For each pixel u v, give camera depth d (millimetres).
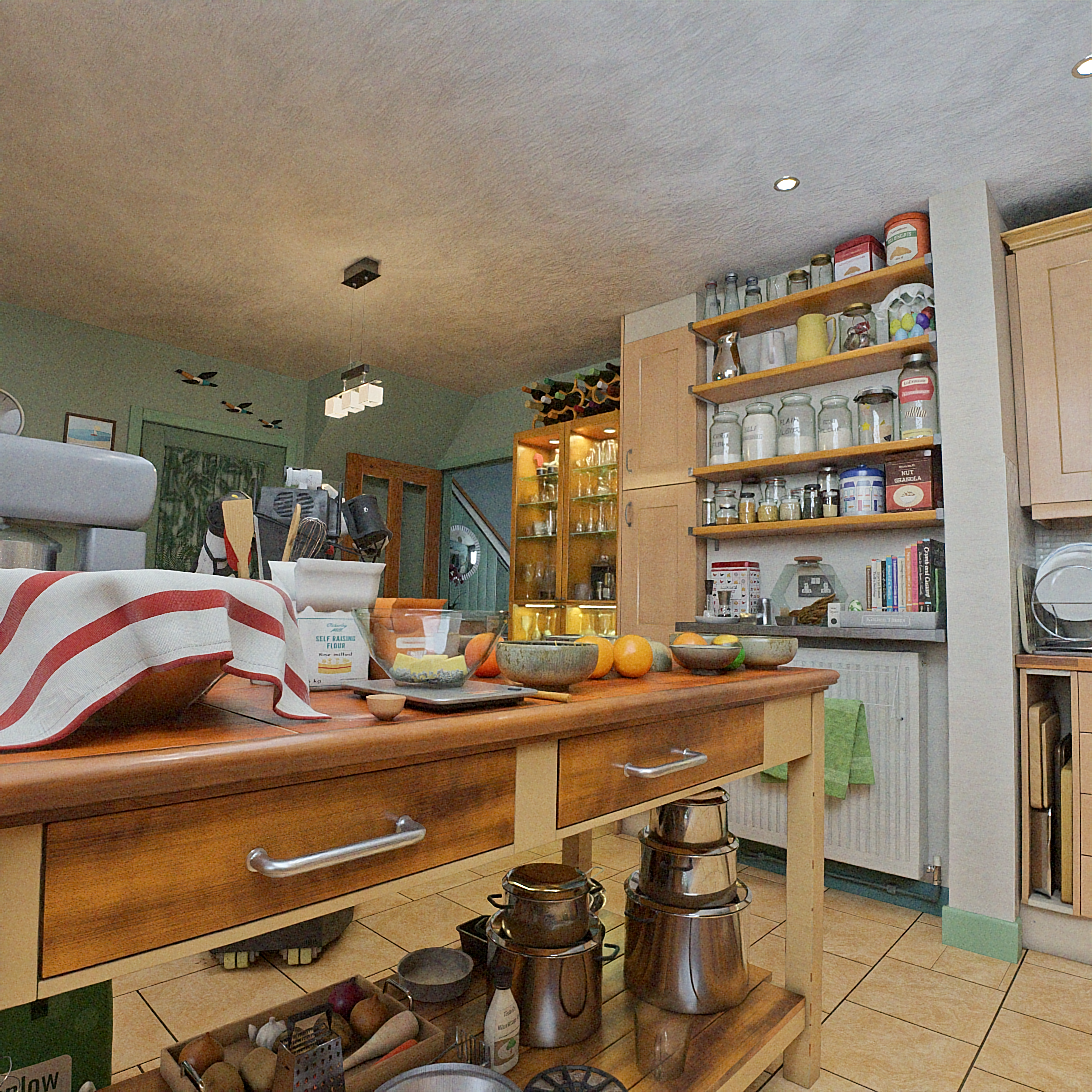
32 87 1867
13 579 552
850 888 2503
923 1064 1505
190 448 3937
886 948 2070
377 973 1885
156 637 574
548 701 916
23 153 2160
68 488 992
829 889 2538
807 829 1485
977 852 2069
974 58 1707
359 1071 1167
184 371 3927
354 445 4500
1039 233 2283
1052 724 2193
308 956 1895
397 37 1716
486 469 6128
